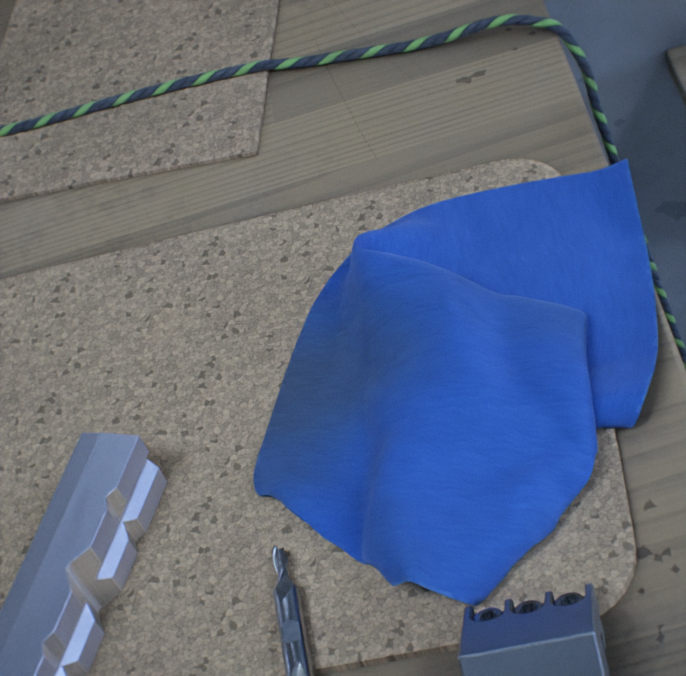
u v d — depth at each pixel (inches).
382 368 24.12
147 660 22.59
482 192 26.86
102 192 30.14
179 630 22.78
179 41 32.54
